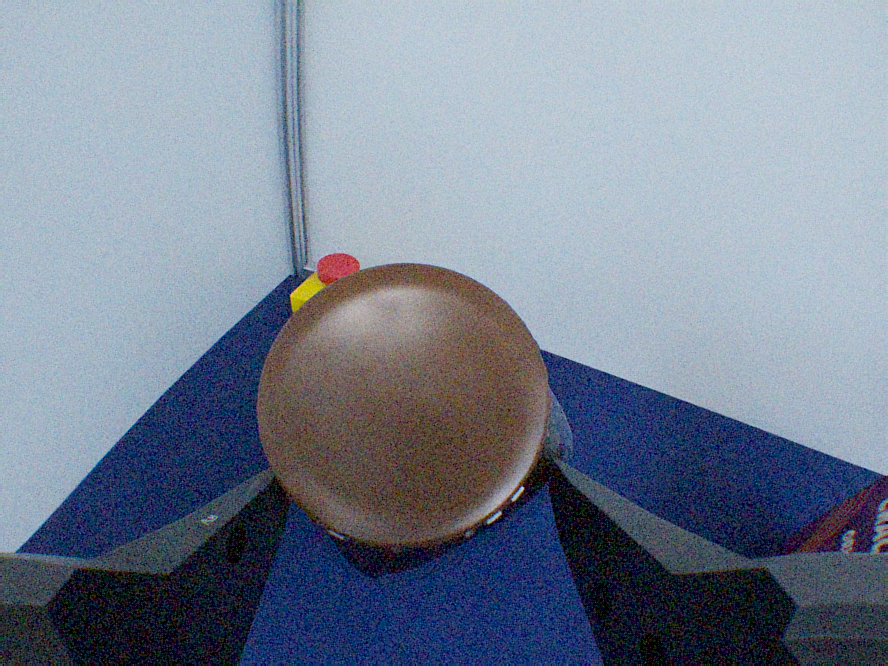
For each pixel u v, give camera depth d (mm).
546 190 370
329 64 372
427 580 294
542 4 278
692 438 401
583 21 275
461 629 270
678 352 408
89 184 247
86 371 293
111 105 238
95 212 260
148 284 331
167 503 311
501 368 102
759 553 310
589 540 94
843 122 236
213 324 428
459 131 369
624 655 75
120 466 327
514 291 446
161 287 346
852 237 273
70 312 265
